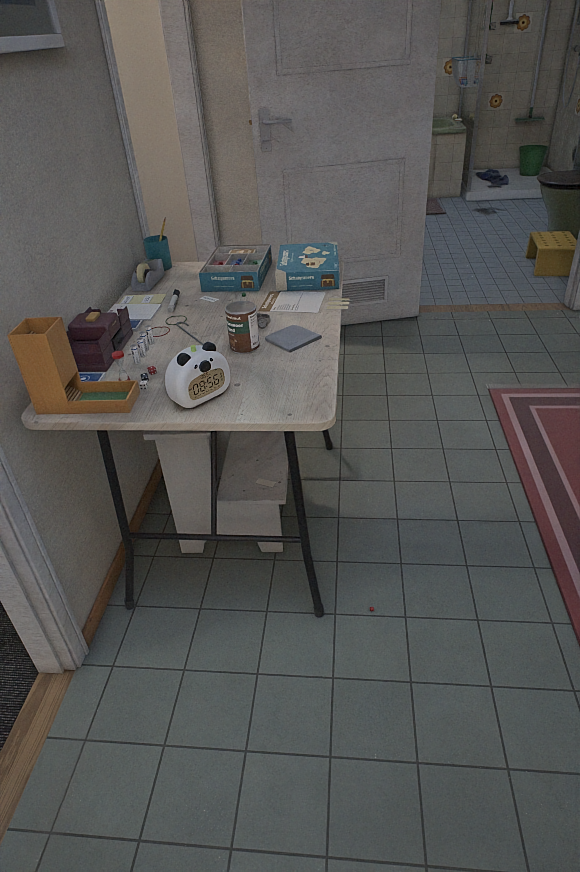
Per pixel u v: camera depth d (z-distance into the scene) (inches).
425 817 48.86
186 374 46.85
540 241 144.60
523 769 51.44
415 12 96.99
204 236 122.65
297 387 50.94
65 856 48.18
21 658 63.95
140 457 81.02
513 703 56.36
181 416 48.29
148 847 48.33
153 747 55.07
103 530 69.13
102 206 68.45
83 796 51.91
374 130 106.29
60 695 60.05
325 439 89.90
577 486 80.66
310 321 61.96
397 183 112.21
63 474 59.53
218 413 48.31
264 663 61.58
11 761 54.84
